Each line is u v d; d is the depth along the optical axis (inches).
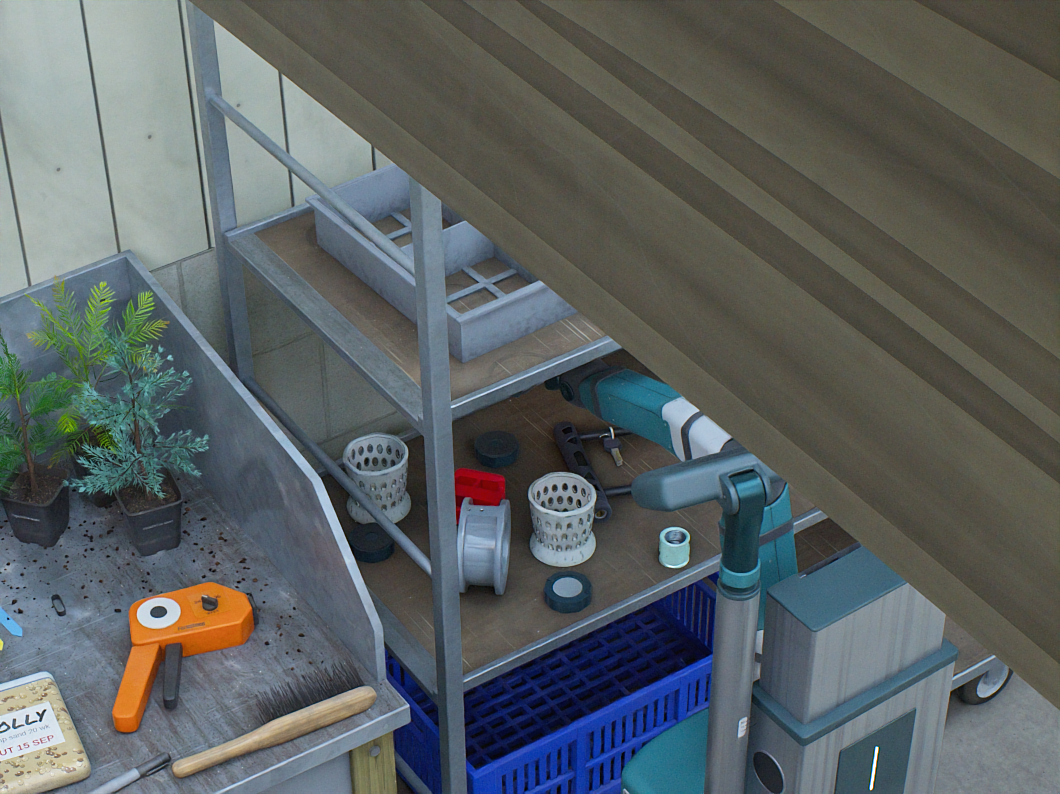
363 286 123.53
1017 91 4.74
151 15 123.41
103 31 122.54
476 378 115.79
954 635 150.74
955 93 4.94
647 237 6.41
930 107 5.04
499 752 147.62
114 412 122.85
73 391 133.63
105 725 117.75
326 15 7.82
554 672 152.17
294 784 117.11
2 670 122.00
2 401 131.60
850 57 5.25
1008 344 5.09
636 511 135.46
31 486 128.70
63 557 128.90
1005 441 5.22
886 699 110.01
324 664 119.47
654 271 6.45
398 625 130.08
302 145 132.83
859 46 5.20
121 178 128.16
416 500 138.76
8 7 119.07
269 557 126.51
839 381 5.79
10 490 129.39
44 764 114.13
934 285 5.27
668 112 6.07
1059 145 4.68
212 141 125.23
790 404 6.04
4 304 128.09
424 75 7.31
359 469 138.68
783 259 5.82
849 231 5.51
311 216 129.71
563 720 148.59
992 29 4.74
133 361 125.76
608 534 134.12
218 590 122.42
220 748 113.74
